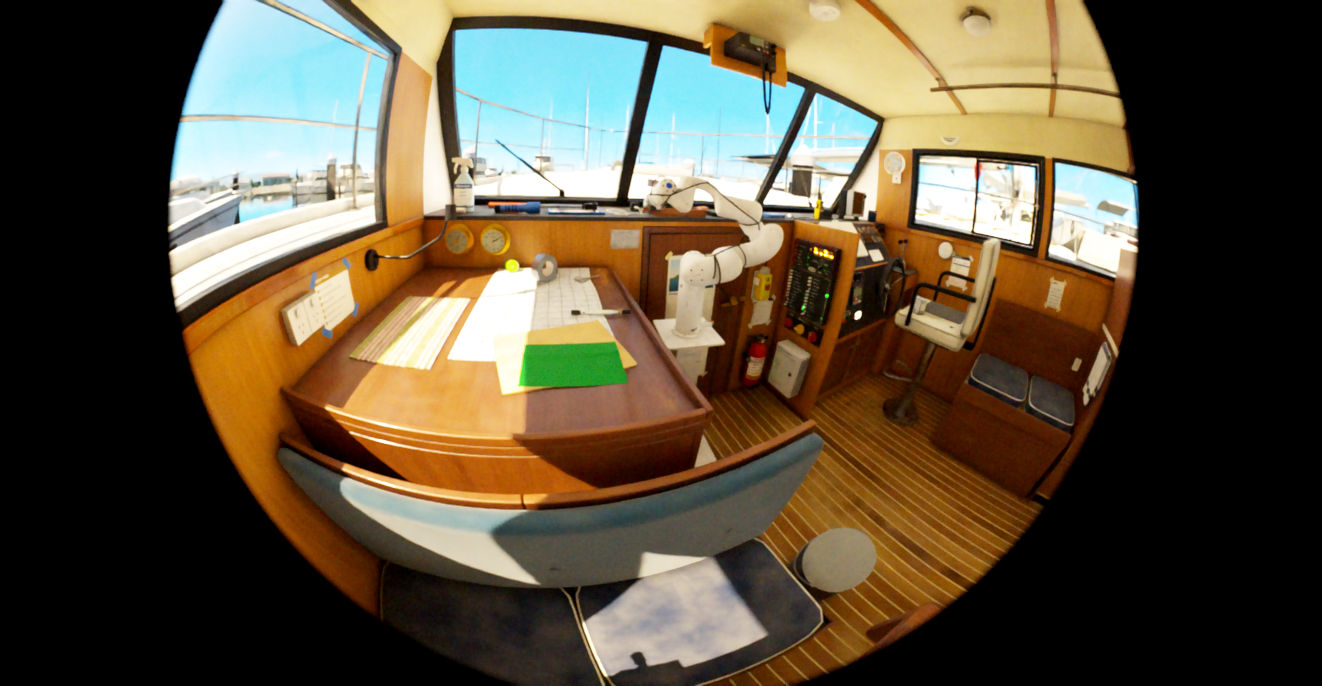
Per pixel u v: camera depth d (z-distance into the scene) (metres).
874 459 0.891
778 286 1.633
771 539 0.614
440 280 0.879
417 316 0.601
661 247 1.335
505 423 0.353
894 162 1.687
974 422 0.609
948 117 1.204
